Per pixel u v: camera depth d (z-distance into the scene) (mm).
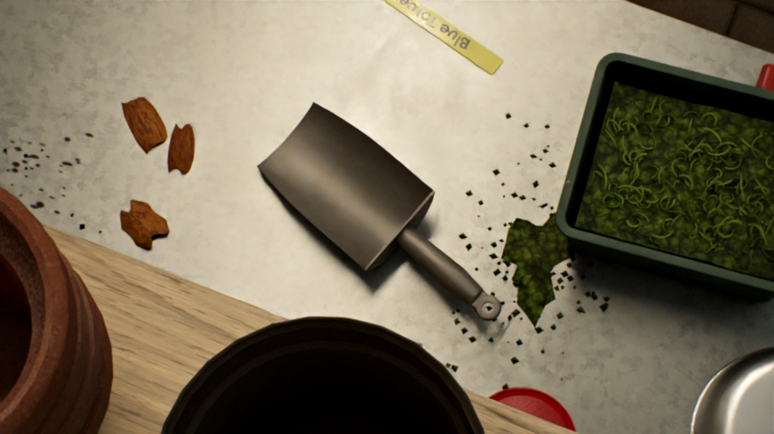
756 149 1589
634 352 1614
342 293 1637
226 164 1672
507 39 1694
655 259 1543
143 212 1654
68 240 1008
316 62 1695
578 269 1635
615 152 1596
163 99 1691
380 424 875
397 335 766
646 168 1587
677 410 1600
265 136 1678
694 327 1618
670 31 1691
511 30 1696
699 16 2602
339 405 865
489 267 1639
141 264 1004
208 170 1671
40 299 811
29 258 815
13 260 818
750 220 1573
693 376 1607
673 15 2604
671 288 1628
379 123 1677
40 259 789
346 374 822
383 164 1638
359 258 1617
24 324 898
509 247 1642
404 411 842
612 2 1700
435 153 1668
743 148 1590
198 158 1675
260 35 1704
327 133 1665
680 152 1588
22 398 772
